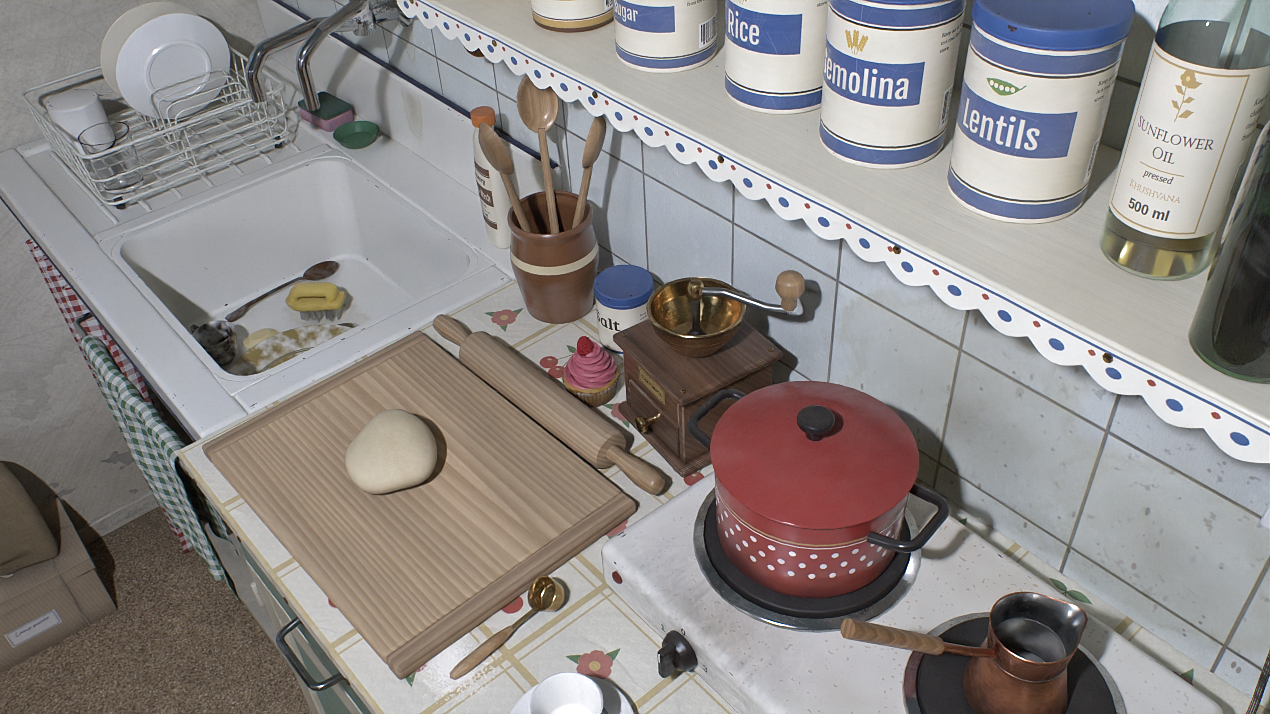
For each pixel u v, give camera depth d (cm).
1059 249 69.5
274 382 130.5
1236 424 58.2
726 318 114.7
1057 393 94.0
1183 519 89.7
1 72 174.3
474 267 147.4
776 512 86.5
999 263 68.6
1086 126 67.5
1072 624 80.8
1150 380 61.1
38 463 210.9
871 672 88.4
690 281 115.4
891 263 72.7
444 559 106.2
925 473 112.7
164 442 132.8
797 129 82.9
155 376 132.5
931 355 103.9
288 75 195.4
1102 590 100.7
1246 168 72.4
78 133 169.1
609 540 100.4
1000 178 70.2
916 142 76.6
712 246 123.4
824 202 75.3
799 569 89.7
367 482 111.0
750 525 89.1
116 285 147.4
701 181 119.4
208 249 165.8
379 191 164.7
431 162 168.0
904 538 97.3
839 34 73.7
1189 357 61.0
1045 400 95.4
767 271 117.6
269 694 196.4
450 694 96.7
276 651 203.4
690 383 109.9
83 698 197.4
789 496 87.1
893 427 92.9
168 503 150.9
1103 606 100.9
